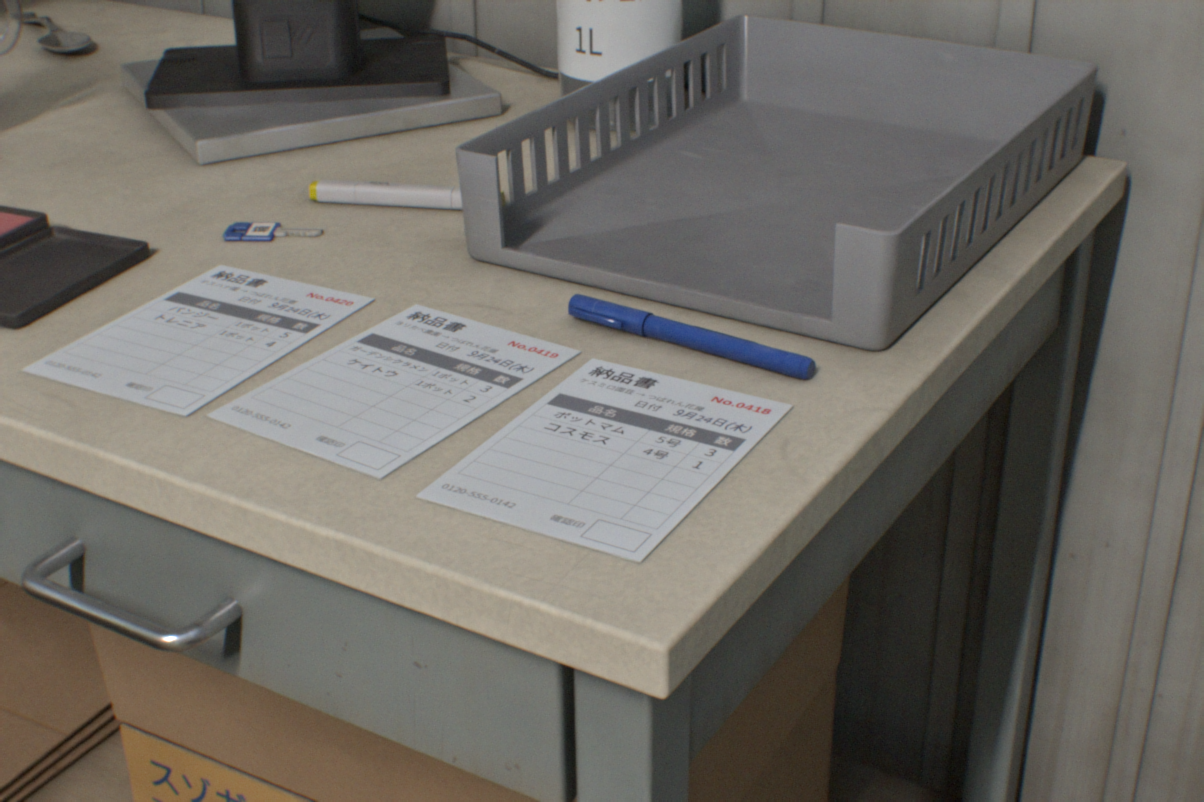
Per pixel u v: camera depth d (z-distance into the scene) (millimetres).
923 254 803
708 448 700
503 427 718
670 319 823
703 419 724
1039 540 1149
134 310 836
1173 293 1081
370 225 945
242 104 1105
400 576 631
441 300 847
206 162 1044
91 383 760
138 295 856
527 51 1274
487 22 1283
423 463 692
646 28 1065
